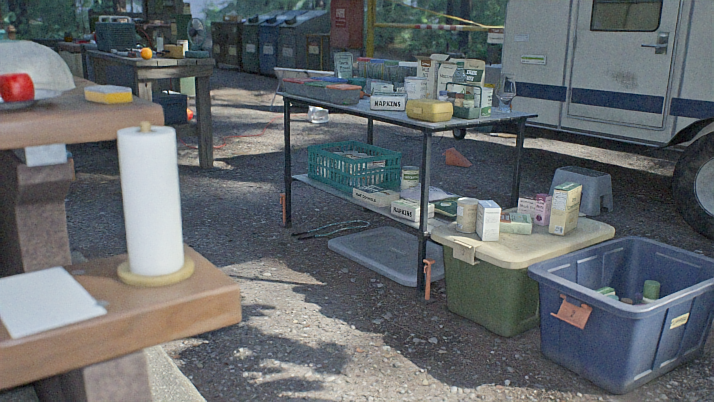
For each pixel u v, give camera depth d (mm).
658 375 2056
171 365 1919
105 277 1287
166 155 1216
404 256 3005
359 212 3761
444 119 2461
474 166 4987
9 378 1048
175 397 1760
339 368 2091
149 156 1196
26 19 19784
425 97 2927
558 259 2185
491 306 2311
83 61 5740
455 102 2571
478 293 2358
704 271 2208
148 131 1225
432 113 2422
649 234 3468
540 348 2242
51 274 1296
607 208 3931
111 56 4601
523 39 4398
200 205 3840
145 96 4322
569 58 4128
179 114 4618
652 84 3704
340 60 3414
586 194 3783
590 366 2020
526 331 2361
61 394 1367
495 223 2314
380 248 3103
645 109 3761
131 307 1159
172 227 1260
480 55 18263
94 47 5374
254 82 10844
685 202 3434
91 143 5538
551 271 2163
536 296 2330
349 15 9828
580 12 4009
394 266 2882
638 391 1992
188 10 13253
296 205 3885
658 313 1921
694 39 3477
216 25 12991
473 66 2875
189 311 1214
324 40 11023
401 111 2712
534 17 4298
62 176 1433
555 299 2068
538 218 2523
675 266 2285
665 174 4856
